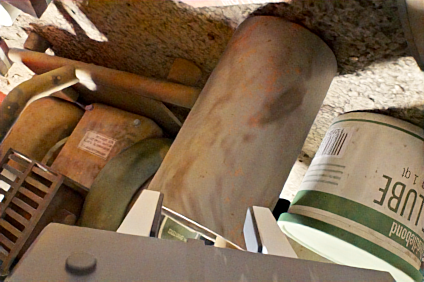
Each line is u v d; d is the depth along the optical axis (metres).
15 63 0.850
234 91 0.268
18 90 0.466
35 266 0.080
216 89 0.277
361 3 0.238
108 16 0.422
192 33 0.369
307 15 0.271
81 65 0.508
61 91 0.565
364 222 0.299
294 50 0.274
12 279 0.075
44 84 0.484
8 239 0.407
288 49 0.274
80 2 0.425
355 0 0.238
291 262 0.096
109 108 0.548
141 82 0.443
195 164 0.254
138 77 0.450
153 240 0.096
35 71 0.603
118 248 0.090
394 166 0.313
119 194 0.434
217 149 0.254
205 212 0.242
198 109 0.279
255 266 0.092
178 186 0.252
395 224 0.300
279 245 0.144
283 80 0.268
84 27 0.484
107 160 0.500
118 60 0.527
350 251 0.322
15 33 0.649
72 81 0.514
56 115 0.565
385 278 0.096
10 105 0.460
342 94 0.339
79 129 0.551
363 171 0.316
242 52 0.282
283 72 0.270
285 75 0.269
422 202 0.311
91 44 0.522
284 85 0.268
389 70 0.282
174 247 0.094
